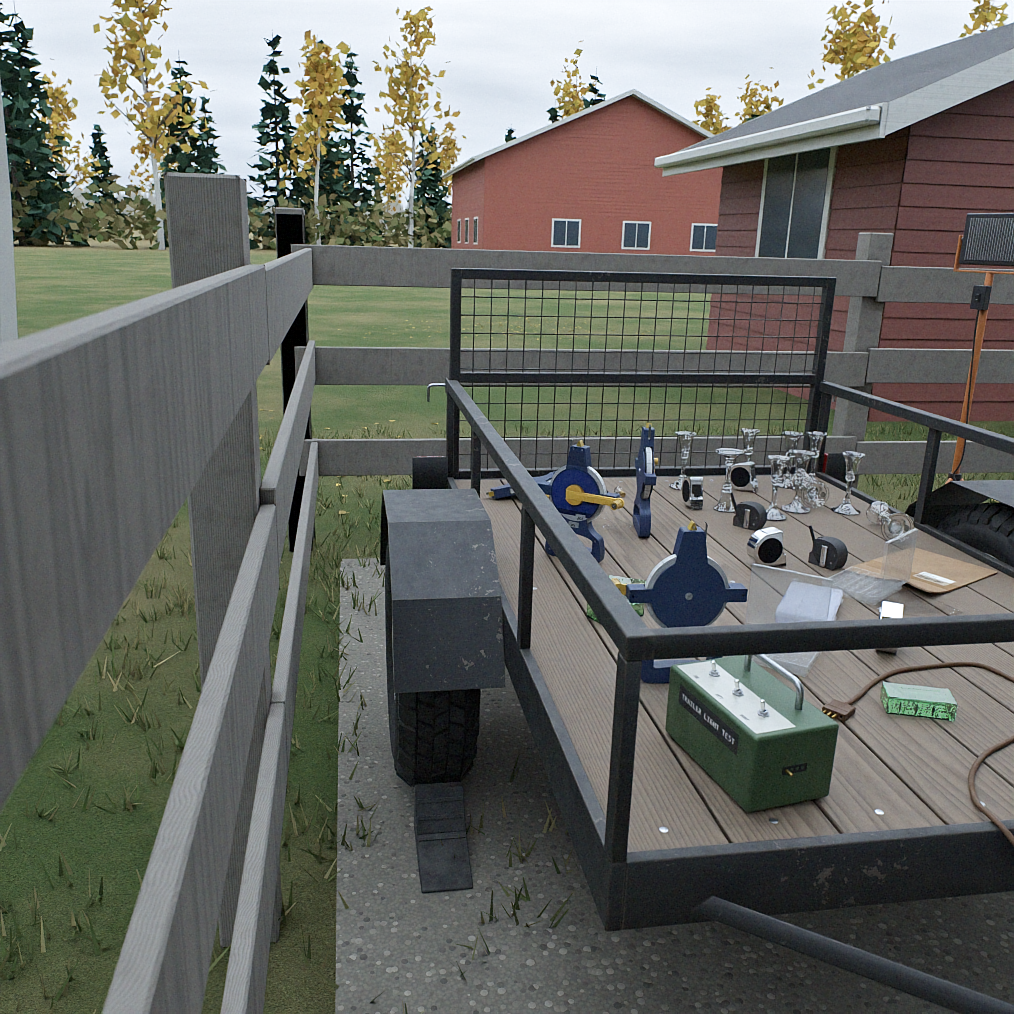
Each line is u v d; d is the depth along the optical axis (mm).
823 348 2893
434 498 2045
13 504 317
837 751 1344
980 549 2311
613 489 2729
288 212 3249
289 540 3593
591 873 1154
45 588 348
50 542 355
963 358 3823
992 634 1064
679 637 996
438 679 1742
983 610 1891
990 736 1399
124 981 521
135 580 494
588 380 2795
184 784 707
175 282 1281
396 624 1746
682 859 1083
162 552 3467
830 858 1120
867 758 1328
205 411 749
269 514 1388
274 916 1605
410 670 1736
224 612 1430
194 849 656
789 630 1017
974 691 1540
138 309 543
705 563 1477
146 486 525
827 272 3618
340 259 3300
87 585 404
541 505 1461
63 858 1781
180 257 1273
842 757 1328
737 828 1159
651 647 994
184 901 614
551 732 1371
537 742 1478
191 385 684
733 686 1282
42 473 347
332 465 3510
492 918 1692
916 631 1045
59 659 363
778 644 1020
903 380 3806
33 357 345
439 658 1749
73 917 1632
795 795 1199
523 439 3608
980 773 1298
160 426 568
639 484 2300
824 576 2062
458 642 1760
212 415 787
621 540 2265
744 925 1075
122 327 476
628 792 1043
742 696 1254
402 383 3465
